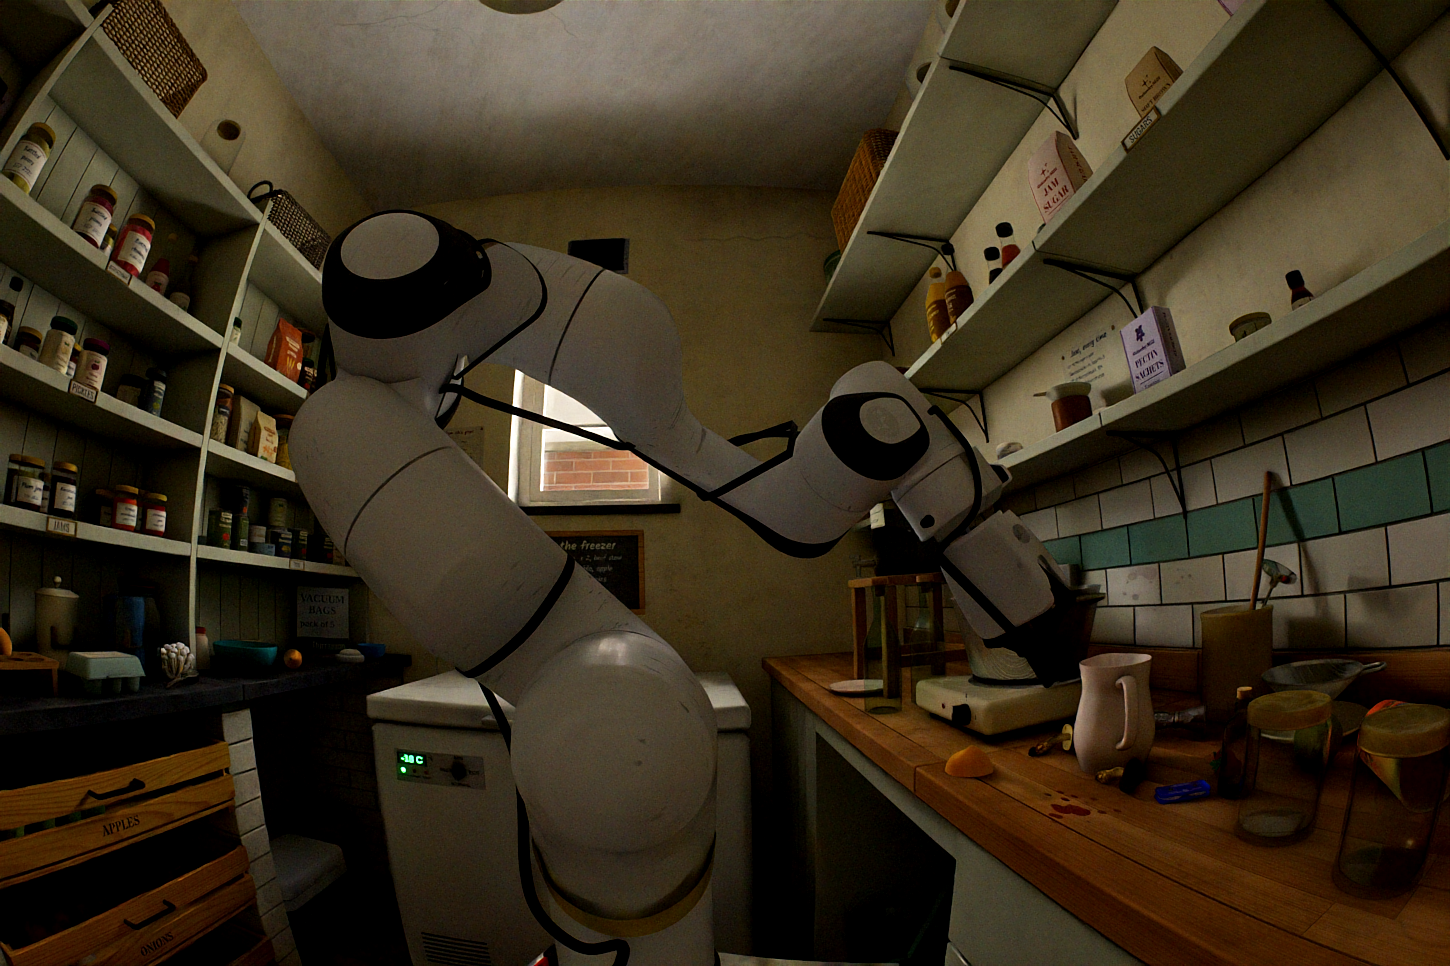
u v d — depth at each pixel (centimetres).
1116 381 88.9
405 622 30.0
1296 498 48.9
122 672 59.8
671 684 24.4
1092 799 40.6
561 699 22.8
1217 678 50.9
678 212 225.4
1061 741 60.3
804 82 169.1
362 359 33.3
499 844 112.1
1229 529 62.1
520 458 214.7
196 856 76.1
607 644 27.3
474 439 201.6
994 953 37.7
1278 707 24.9
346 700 168.0
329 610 169.3
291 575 169.8
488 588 30.1
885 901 116.9
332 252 29.0
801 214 229.0
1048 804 42.3
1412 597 28.4
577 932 26.4
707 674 174.4
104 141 59.9
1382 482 34.1
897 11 132.8
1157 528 78.9
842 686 120.0
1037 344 111.5
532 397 219.5
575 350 40.8
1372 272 23.8
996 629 49.0
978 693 72.3
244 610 140.6
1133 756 43.6
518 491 212.3
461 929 106.0
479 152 193.6
